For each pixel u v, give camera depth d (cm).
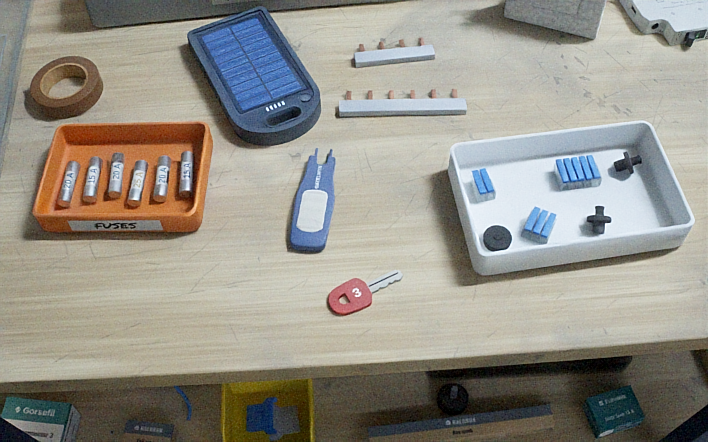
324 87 67.2
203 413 99.5
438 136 63.9
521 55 68.8
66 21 73.0
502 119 64.8
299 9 72.8
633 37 69.8
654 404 98.3
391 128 64.5
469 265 57.2
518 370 101.6
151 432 95.6
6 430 75.4
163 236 59.3
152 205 60.5
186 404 99.8
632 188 60.2
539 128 64.1
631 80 66.9
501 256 54.4
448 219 59.4
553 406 98.7
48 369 53.5
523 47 69.3
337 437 97.4
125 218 57.7
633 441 95.8
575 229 58.3
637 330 53.9
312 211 59.1
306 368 53.3
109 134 63.4
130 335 54.8
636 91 66.2
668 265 56.7
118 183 60.6
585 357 54.7
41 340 54.7
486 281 56.4
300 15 72.3
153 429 95.8
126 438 95.3
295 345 54.1
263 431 97.6
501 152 60.9
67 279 57.4
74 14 73.5
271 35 68.9
